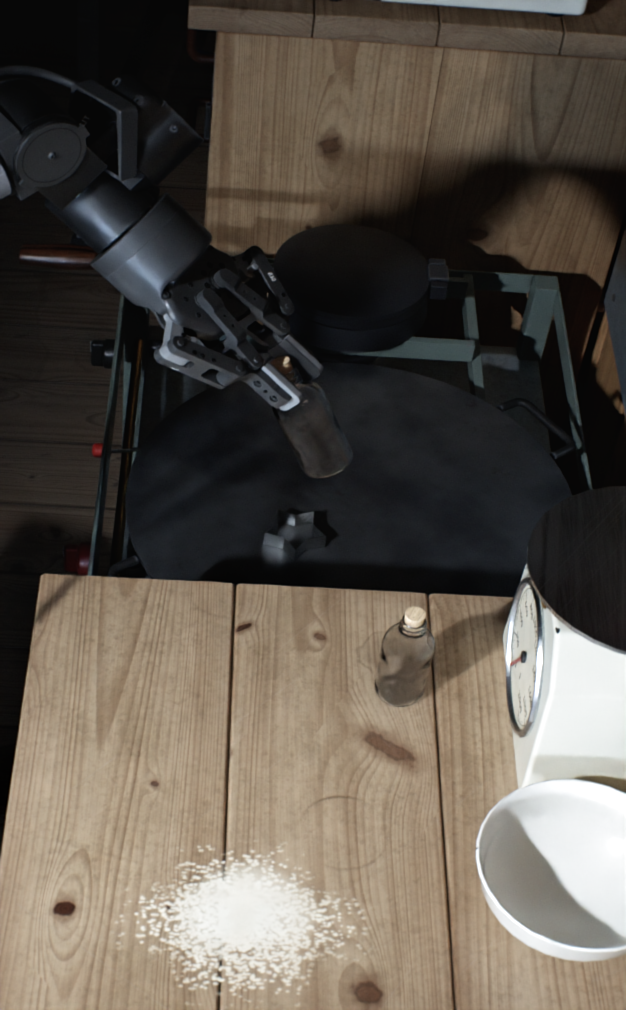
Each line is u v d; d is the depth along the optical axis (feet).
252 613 4.701
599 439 7.702
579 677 4.049
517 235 7.333
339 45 6.643
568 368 6.760
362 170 7.082
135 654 4.570
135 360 7.052
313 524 5.814
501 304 7.621
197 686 4.512
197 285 4.044
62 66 11.313
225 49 6.657
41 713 4.412
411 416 6.317
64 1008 3.853
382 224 7.290
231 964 3.960
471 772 4.389
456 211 7.238
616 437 7.471
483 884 3.935
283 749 4.393
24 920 3.997
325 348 6.578
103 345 6.936
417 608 4.328
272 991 3.921
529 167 7.069
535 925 4.079
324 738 4.427
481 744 4.453
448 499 6.034
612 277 7.206
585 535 4.142
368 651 4.639
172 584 4.751
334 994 3.928
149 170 3.936
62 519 8.494
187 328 4.043
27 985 3.884
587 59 6.687
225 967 3.951
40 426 8.939
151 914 4.030
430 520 5.955
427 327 7.723
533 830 4.189
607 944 4.009
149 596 4.714
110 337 9.471
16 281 9.742
